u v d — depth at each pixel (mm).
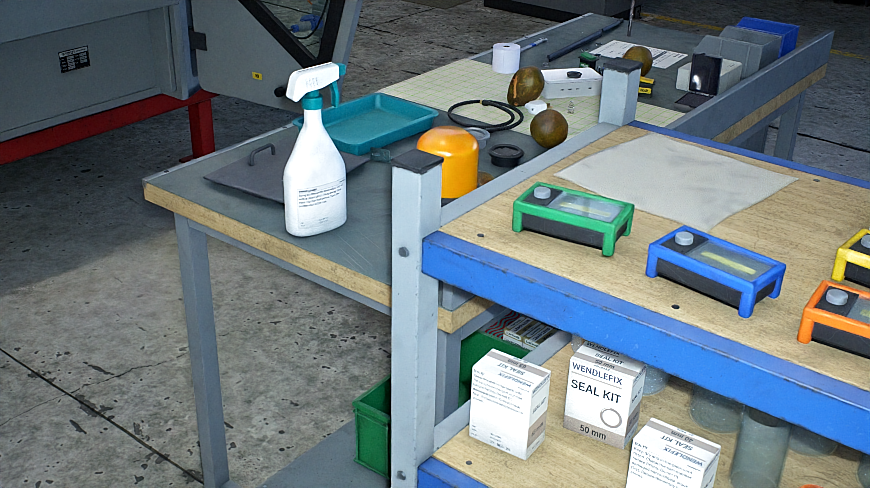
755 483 1212
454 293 1391
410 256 1091
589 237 1048
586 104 2183
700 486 1078
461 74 2350
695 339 909
